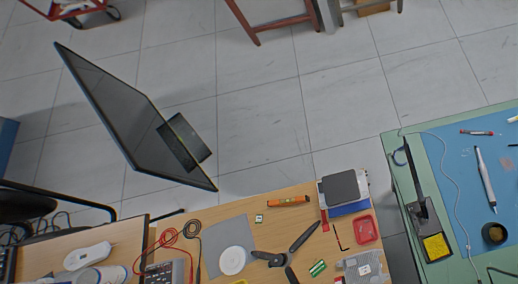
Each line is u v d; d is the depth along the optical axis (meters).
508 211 0.791
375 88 1.860
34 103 1.975
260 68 1.982
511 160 0.849
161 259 0.805
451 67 1.891
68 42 2.192
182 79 1.983
